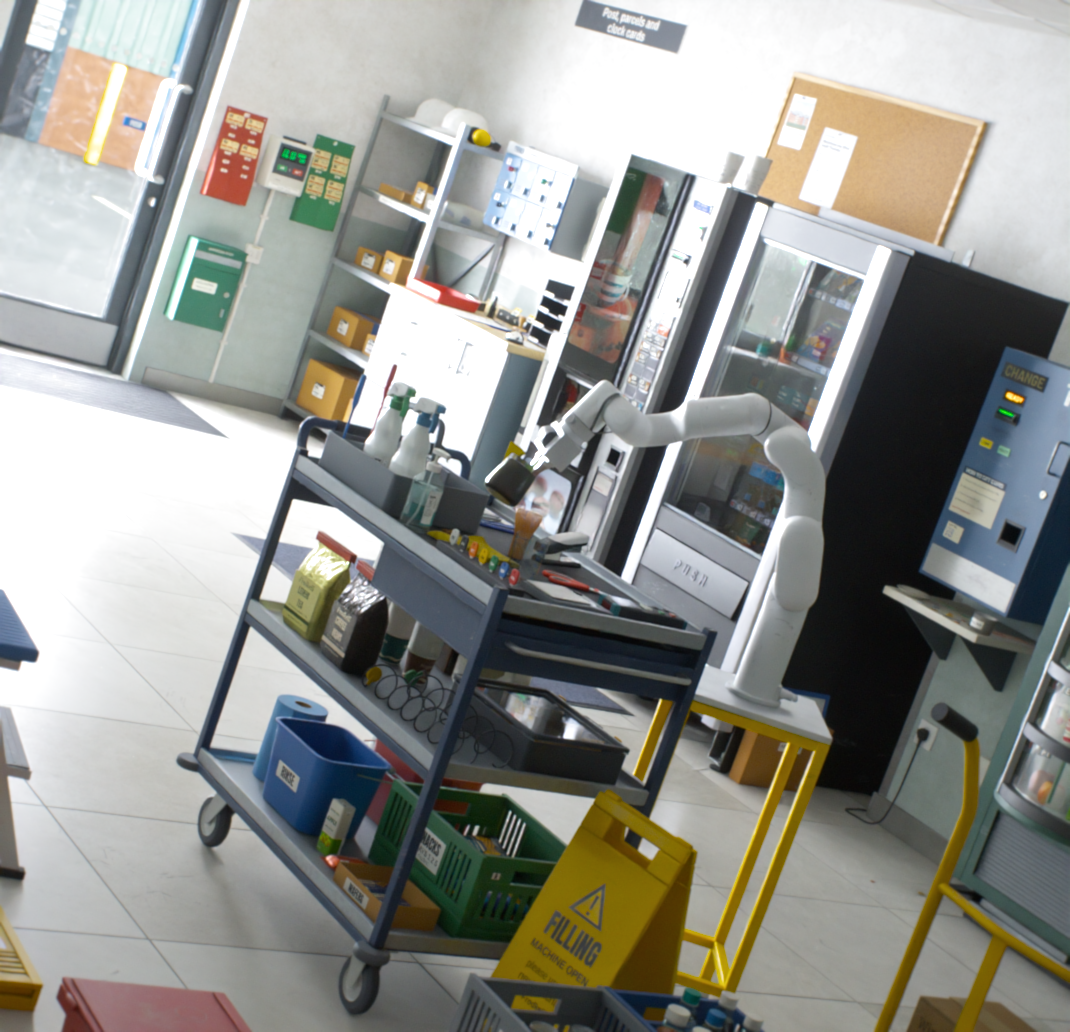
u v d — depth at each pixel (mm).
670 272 8398
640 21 10385
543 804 6612
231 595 7756
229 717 6414
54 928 4645
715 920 6112
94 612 6992
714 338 7940
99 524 8110
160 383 11249
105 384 10865
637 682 4744
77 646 6589
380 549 5292
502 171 10697
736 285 7896
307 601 5184
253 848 5470
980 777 7318
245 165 11058
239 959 4803
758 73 9613
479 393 9920
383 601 4988
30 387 10164
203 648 7009
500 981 4238
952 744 7483
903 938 6526
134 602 7257
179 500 8931
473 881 4723
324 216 11339
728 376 8019
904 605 7403
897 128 8816
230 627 7352
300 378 11632
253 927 4997
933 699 7590
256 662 7055
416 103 11457
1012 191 8274
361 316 11421
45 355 11052
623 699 8190
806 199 9177
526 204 10476
